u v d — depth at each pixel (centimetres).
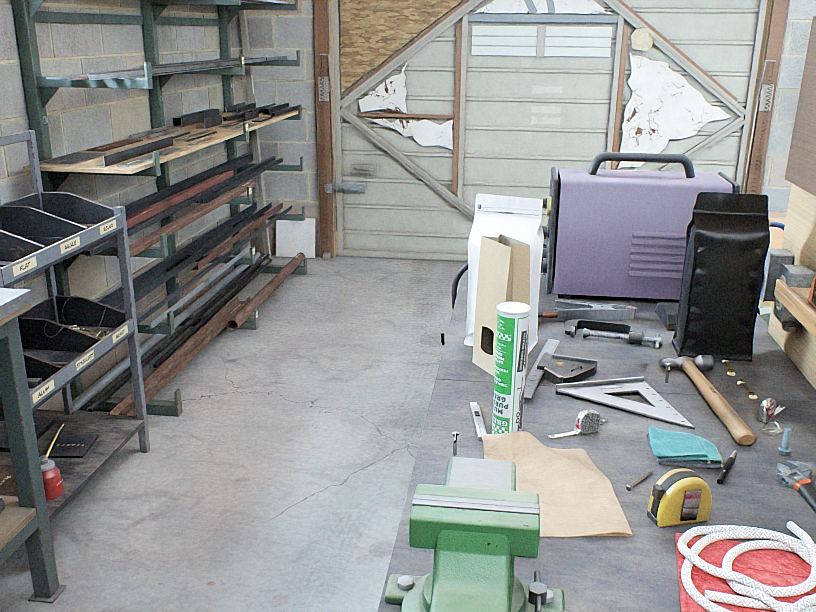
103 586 234.6
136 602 228.2
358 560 247.4
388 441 319.3
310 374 380.6
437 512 79.6
